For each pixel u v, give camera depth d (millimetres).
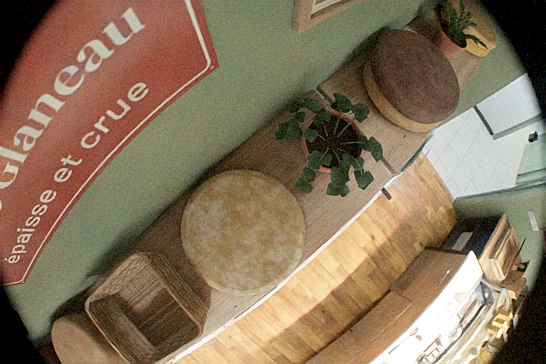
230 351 2445
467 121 2763
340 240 2592
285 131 594
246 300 685
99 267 629
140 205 543
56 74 142
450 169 2680
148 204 577
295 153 732
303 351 2445
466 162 2693
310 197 718
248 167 727
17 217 202
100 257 579
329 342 2456
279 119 744
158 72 256
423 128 686
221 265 625
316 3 326
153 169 459
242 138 702
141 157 391
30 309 379
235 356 2437
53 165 220
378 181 723
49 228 288
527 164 2447
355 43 643
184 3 191
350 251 2578
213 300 684
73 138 222
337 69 757
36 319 447
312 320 2492
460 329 1721
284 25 353
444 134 2733
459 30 638
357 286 2533
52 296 464
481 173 2677
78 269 506
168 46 232
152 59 231
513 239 1664
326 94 756
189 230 634
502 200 1690
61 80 152
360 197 718
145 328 664
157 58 235
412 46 620
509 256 1606
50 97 154
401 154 733
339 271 2554
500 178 2670
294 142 736
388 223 2609
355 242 2588
